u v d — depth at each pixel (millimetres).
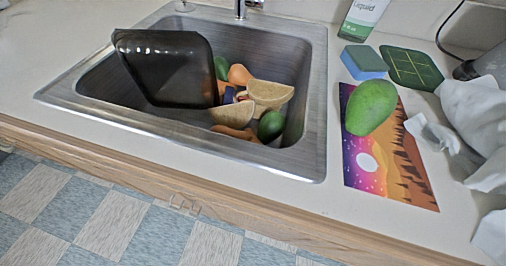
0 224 920
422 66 403
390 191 225
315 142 265
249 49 531
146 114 282
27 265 828
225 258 887
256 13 530
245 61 568
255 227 667
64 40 405
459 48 472
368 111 242
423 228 204
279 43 492
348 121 264
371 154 257
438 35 443
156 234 933
